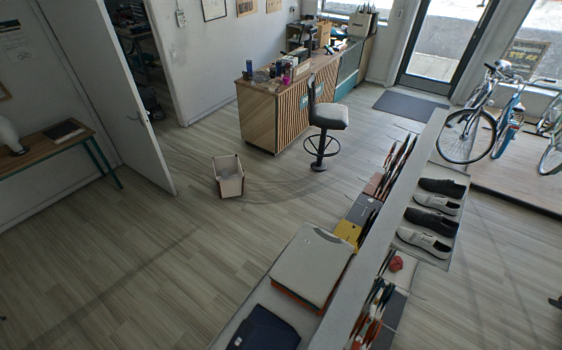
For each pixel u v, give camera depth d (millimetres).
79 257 2457
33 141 2437
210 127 4069
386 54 4857
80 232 2658
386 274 1750
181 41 3428
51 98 2546
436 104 4616
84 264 2406
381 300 1070
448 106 4565
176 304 2154
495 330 2023
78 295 2203
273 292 1152
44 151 2329
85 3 1788
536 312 2120
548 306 2154
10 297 2189
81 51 2256
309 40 3536
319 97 3825
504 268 2394
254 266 2398
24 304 2149
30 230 2674
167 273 2347
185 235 2637
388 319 1966
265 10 4474
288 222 2759
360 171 3344
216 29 3805
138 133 2566
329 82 3907
